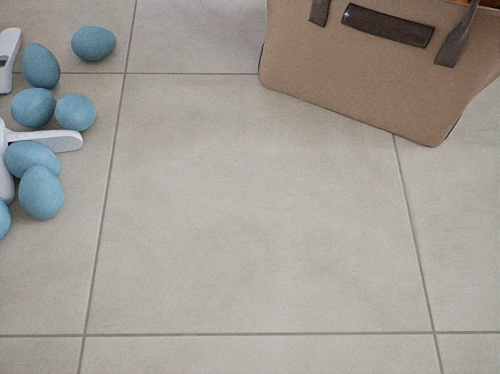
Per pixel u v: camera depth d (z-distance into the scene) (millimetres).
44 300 640
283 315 636
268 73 812
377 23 645
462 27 610
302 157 765
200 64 862
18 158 680
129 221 702
